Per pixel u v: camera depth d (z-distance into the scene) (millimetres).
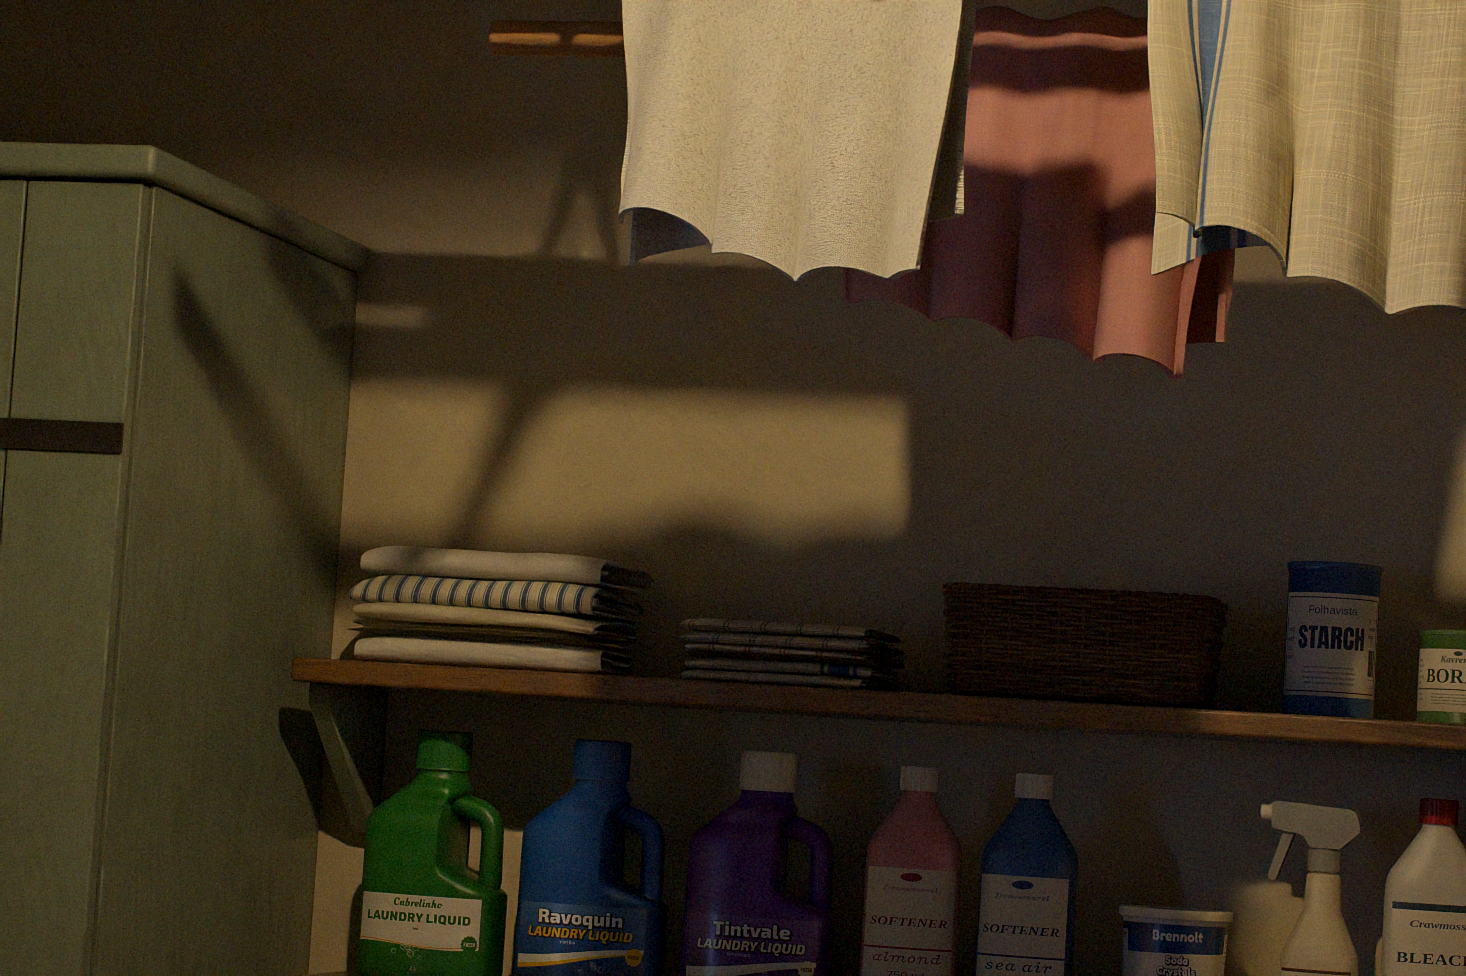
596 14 4029
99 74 4155
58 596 3465
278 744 3885
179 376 3580
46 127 4164
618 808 3798
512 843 3968
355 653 3801
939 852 3707
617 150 4010
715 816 3921
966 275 3219
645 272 3991
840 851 3887
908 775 3729
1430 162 2757
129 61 4149
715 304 3970
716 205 2904
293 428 3887
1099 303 3209
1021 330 3212
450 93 4059
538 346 4011
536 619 3755
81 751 3446
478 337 4027
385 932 3826
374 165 4072
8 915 3448
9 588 3477
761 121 2876
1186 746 3815
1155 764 3821
